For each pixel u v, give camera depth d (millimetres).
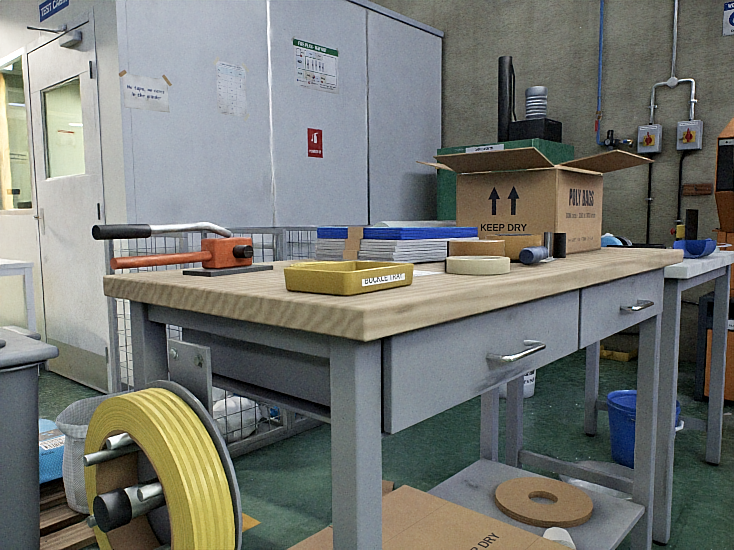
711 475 2221
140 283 909
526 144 3873
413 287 774
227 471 728
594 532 1481
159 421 722
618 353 3989
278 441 2612
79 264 3419
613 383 3453
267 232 2626
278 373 842
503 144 3983
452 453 2458
